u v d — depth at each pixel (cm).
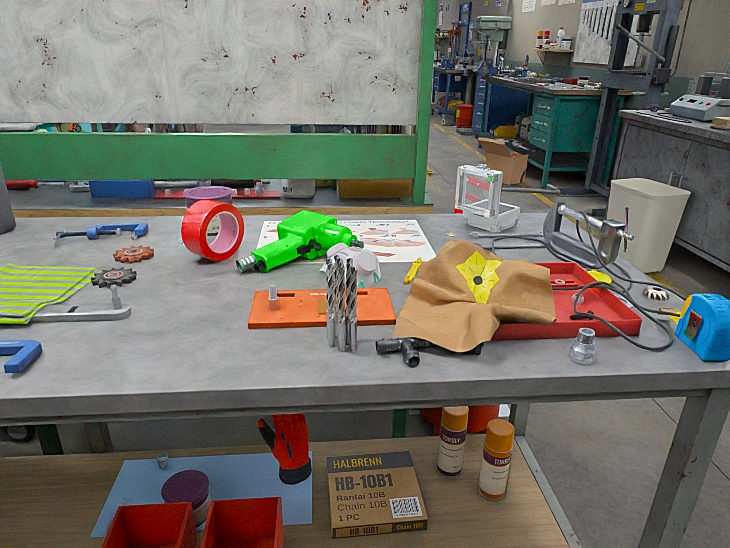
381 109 129.8
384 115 130.4
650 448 178.5
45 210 128.9
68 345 72.0
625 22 427.6
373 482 129.4
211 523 111.2
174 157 127.1
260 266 93.5
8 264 94.5
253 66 123.2
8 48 117.1
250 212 133.9
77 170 126.2
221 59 122.0
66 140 123.3
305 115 128.7
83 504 126.0
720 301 70.3
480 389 67.1
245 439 178.8
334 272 71.9
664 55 375.4
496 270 80.6
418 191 135.9
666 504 85.0
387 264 100.4
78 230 114.7
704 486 163.5
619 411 196.4
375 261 91.1
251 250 105.8
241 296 86.7
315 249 98.6
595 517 151.9
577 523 149.9
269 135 127.0
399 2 120.6
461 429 130.2
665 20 367.8
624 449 177.8
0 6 113.8
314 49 122.9
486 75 646.0
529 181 527.0
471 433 183.7
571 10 578.2
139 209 131.0
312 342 73.9
